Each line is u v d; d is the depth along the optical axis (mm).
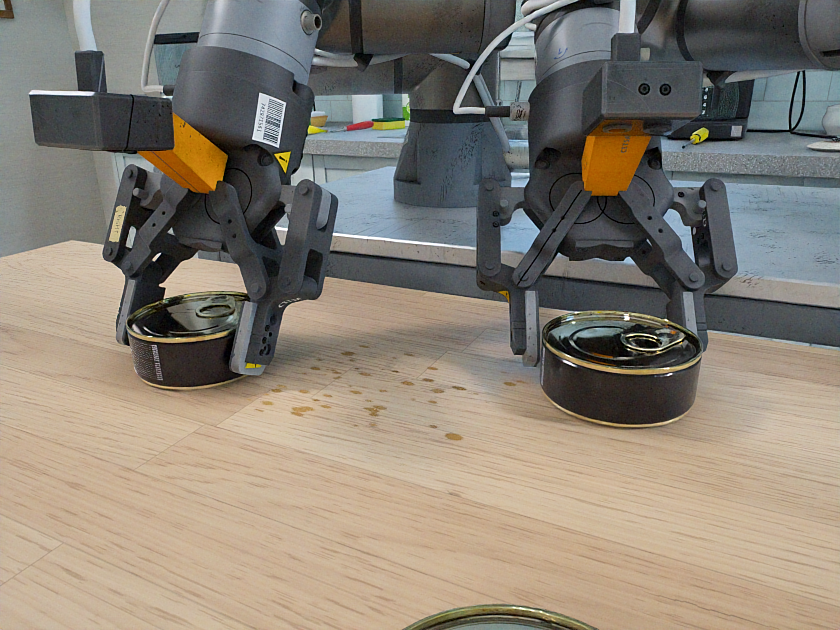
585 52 360
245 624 189
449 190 629
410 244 510
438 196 633
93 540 225
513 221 572
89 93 257
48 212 2897
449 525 230
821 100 1702
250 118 328
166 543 223
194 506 242
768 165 1270
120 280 518
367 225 566
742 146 1410
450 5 433
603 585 202
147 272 369
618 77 267
